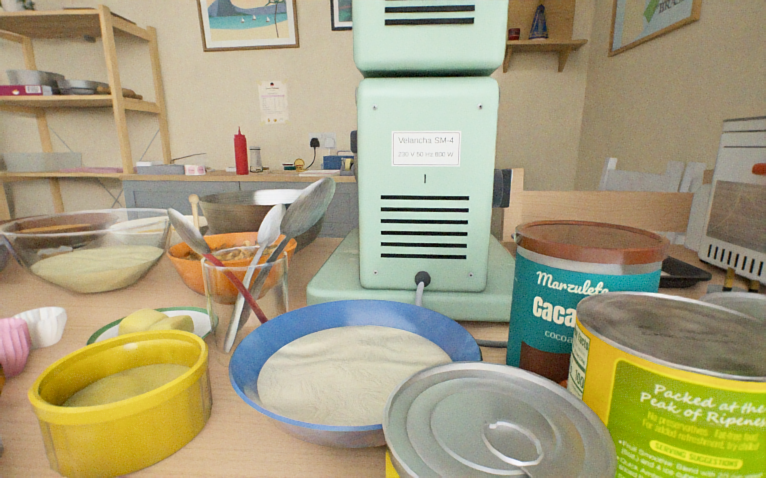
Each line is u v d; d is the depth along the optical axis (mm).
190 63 2020
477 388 159
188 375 226
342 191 1657
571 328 225
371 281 379
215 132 2093
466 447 127
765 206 462
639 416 142
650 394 138
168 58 2022
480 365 172
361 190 361
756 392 125
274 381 254
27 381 296
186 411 228
